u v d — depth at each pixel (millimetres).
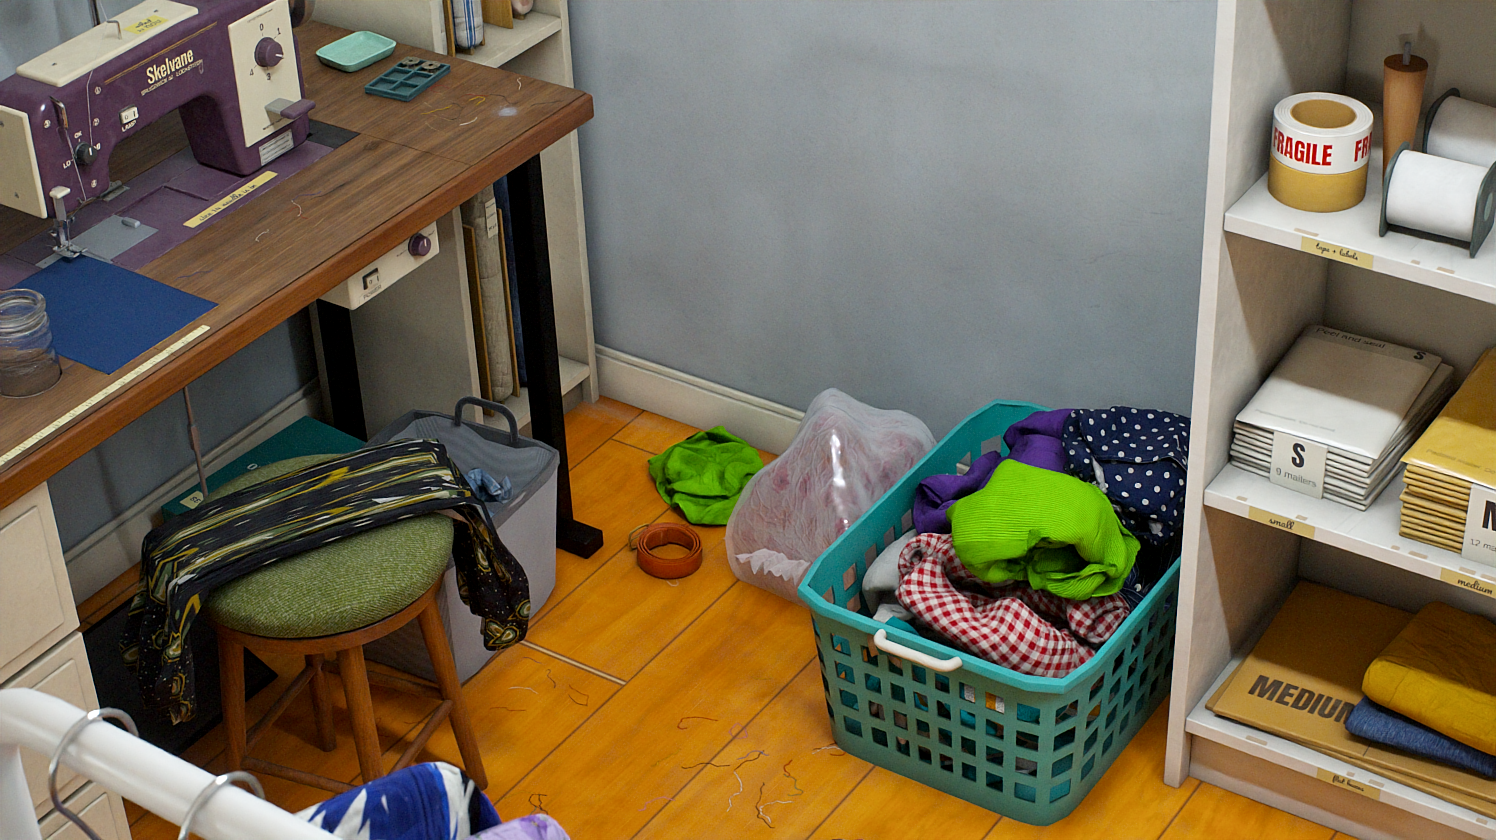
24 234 3083
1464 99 2835
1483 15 2888
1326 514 2955
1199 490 3007
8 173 2903
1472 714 3006
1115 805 3245
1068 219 3431
